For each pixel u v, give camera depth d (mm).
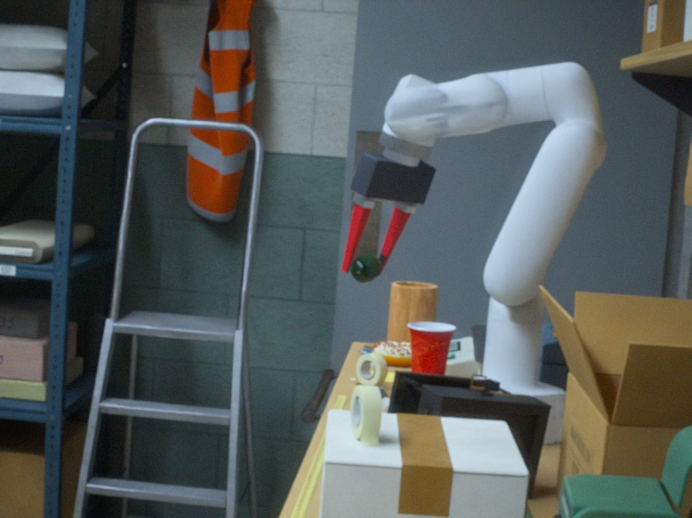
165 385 4285
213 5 4090
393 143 2192
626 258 4002
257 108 4187
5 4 4210
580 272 4017
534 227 2048
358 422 1545
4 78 3762
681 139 4002
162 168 4224
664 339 1871
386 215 4049
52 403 3673
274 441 4278
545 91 2126
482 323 4054
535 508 1804
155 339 4274
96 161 4235
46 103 3752
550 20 3958
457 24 3982
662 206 3980
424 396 1812
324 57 4160
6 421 4127
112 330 3738
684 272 4025
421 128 2131
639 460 1552
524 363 2173
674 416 1539
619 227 3996
